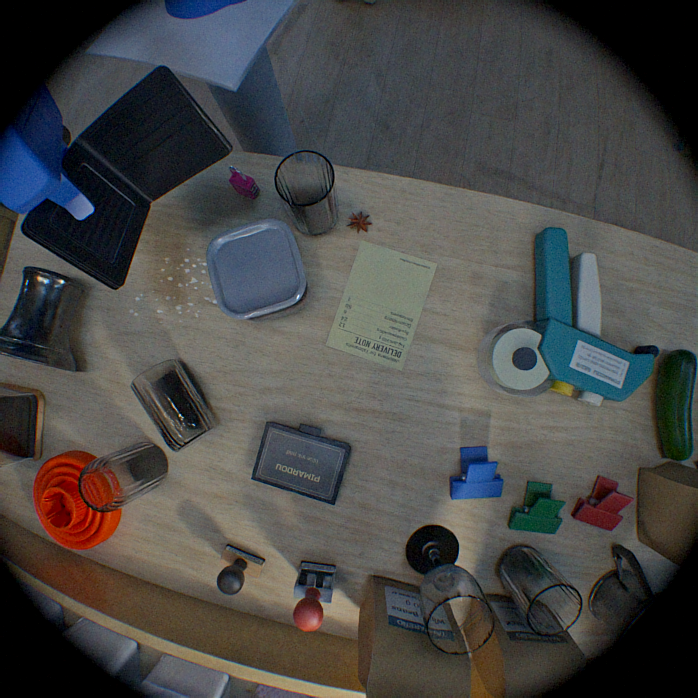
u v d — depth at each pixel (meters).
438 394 0.446
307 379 0.455
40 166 0.172
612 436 0.430
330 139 1.384
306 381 0.455
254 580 0.445
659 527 0.372
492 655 0.336
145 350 0.469
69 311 0.438
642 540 0.406
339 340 0.455
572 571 0.423
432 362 0.448
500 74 1.362
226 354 0.463
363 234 0.461
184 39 0.479
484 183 1.341
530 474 0.434
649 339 0.433
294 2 0.477
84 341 0.475
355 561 0.440
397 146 1.367
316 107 1.395
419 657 0.310
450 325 0.449
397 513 0.441
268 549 0.447
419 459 0.443
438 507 0.438
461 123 1.359
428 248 0.456
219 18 0.478
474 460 0.434
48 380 0.476
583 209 1.314
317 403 0.453
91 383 0.472
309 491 0.432
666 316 0.433
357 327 0.455
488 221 0.453
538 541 0.428
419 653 0.313
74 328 0.477
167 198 0.479
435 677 0.296
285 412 0.455
